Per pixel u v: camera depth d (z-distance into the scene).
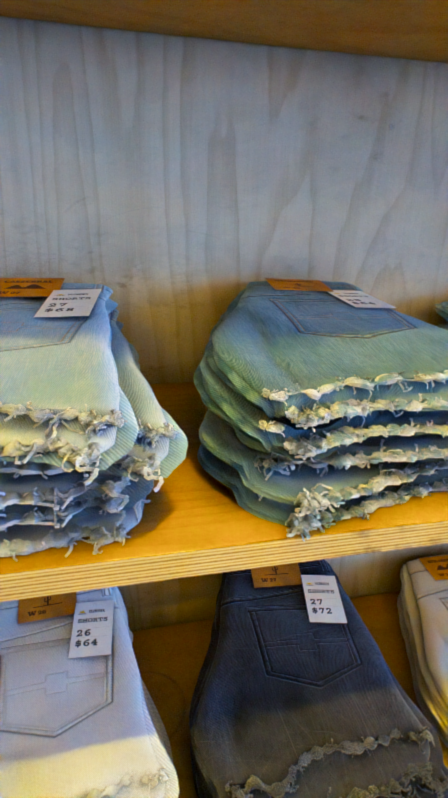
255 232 0.667
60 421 0.323
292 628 0.679
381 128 0.659
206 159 0.624
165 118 0.599
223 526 0.373
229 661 0.635
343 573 0.902
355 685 0.611
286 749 0.550
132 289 0.656
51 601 0.697
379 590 0.935
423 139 0.676
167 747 0.595
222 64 0.594
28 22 0.541
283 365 0.429
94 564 0.332
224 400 0.405
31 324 0.459
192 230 0.648
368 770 0.542
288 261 0.690
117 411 0.316
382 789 0.527
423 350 0.458
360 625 0.696
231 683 0.612
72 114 0.577
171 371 0.705
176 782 0.524
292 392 0.367
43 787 0.505
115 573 0.337
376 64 0.632
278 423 0.362
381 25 0.526
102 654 0.631
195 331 0.694
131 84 0.580
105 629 0.663
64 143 0.585
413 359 0.443
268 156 0.639
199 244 0.656
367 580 0.920
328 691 0.603
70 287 0.568
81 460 0.291
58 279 0.579
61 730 0.549
